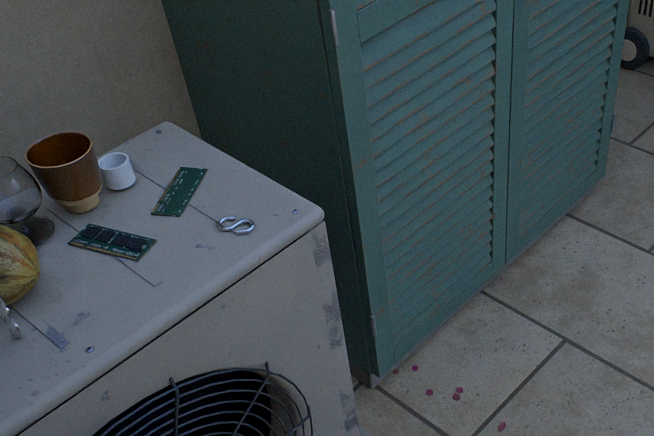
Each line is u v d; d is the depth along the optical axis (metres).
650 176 2.509
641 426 1.849
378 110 1.481
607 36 2.060
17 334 0.952
